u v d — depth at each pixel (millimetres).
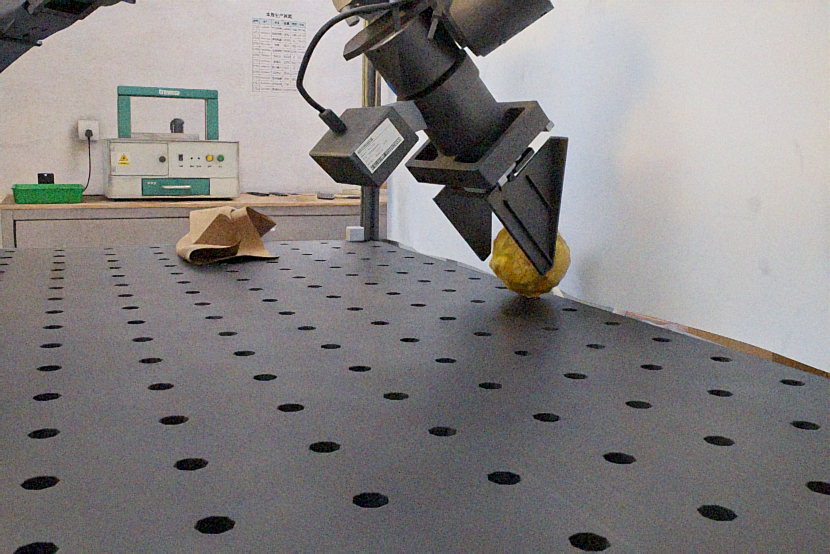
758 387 404
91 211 2973
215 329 508
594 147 619
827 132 431
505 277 617
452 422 342
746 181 497
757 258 491
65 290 632
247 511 253
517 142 550
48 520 242
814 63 439
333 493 268
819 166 438
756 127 486
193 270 751
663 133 559
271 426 332
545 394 386
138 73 3652
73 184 3274
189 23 3715
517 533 242
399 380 404
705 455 309
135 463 289
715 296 526
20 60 3433
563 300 639
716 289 525
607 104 603
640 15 569
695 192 537
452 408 361
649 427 341
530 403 371
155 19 3648
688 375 424
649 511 259
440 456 303
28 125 3485
